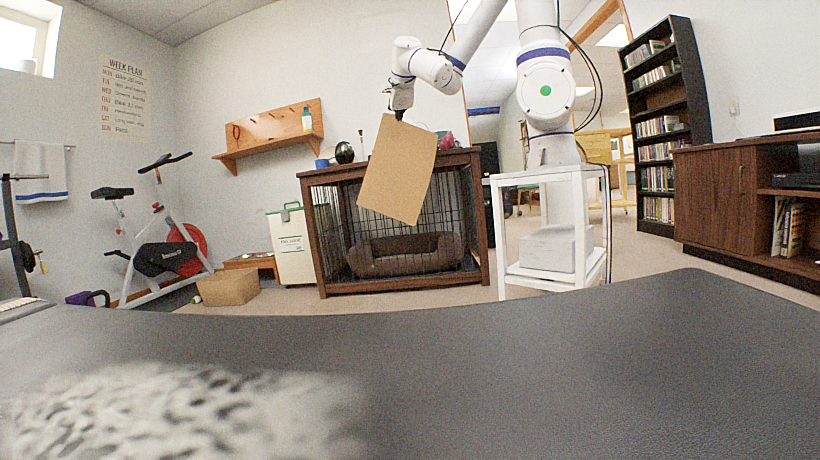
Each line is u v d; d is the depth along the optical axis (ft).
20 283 2.092
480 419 0.262
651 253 4.271
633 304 0.425
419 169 3.804
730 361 0.213
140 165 5.366
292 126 6.117
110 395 0.281
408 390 0.330
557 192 5.456
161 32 5.289
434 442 0.240
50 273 3.006
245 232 6.695
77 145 3.654
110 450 0.185
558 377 0.301
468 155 4.074
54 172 3.066
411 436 0.252
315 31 5.785
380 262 4.801
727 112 3.307
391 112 5.932
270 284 5.809
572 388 0.276
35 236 2.775
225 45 6.016
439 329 0.486
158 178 5.099
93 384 0.298
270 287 5.575
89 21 3.388
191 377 0.363
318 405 0.311
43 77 2.684
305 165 6.286
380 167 3.930
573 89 1.851
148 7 4.242
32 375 0.274
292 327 0.552
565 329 0.407
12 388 0.218
